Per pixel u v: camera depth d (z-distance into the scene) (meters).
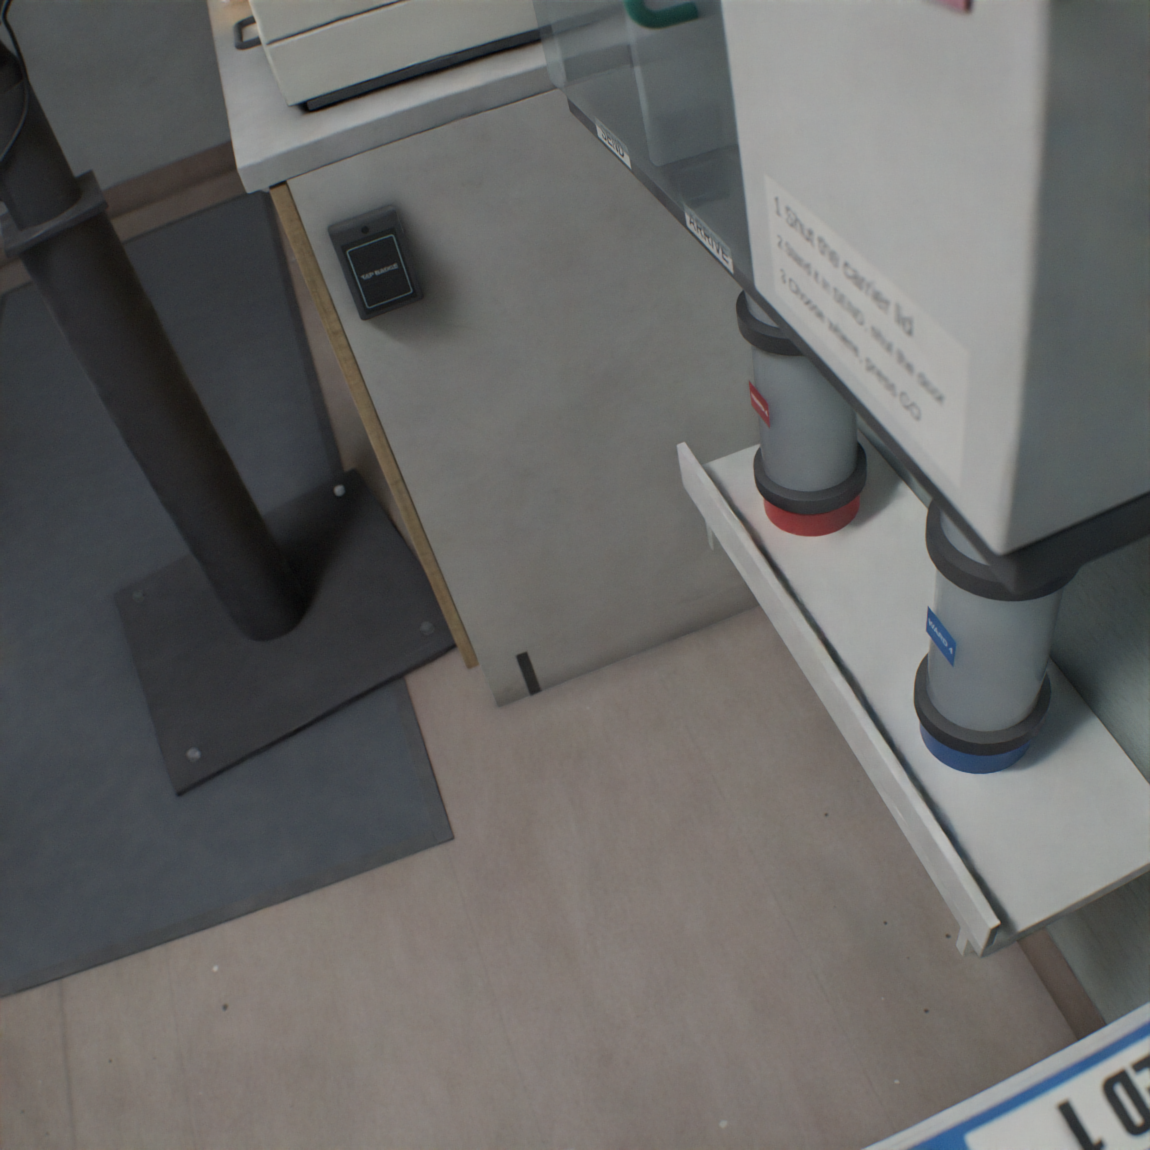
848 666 0.963
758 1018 1.237
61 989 1.416
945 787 0.863
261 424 2.229
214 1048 1.324
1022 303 0.338
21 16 2.675
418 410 1.226
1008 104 0.298
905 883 1.316
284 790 1.587
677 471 1.420
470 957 1.360
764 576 1.001
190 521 1.576
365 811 1.537
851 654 0.972
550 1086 1.225
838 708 0.921
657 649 1.645
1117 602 0.790
